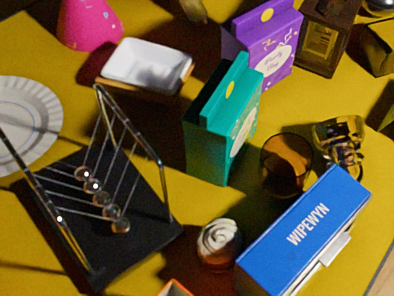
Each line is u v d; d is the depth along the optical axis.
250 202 0.711
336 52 0.837
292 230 0.586
